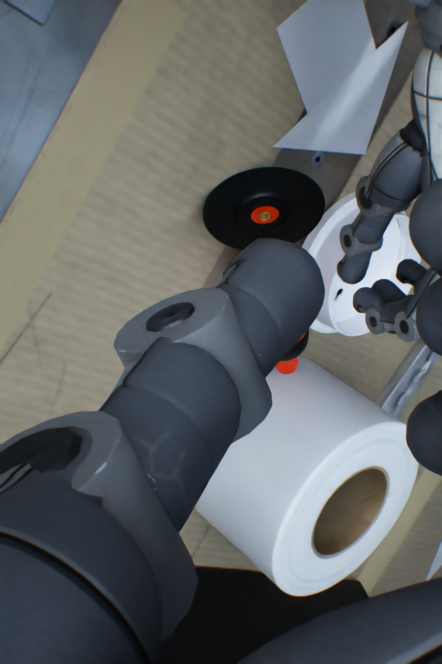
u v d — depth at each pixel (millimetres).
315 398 690
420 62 444
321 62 613
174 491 112
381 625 67
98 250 565
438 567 1142
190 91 555
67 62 493
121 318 604
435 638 65
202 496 711
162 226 590
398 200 481
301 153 647
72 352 590
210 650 724
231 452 684
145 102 537
